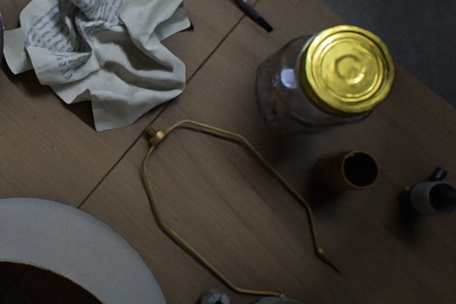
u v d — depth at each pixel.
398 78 0.605
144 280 0.520
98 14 0.602
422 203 0.539
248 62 0.610
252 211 0.581
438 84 1.524
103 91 0.569
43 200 0.581
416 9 1.563
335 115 0.482
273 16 0.619
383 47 0.479
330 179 0.554
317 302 0.565
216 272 0.565
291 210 0.581
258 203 0.583
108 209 0.583
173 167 0.590
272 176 0.588
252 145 0.594
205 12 0.620
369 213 0.580
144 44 0.563
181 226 0.579
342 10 1.564
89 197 0.586
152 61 0.592
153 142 0.581
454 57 1.537
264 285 0.568
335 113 0.482
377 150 0.591
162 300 0.549
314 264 0.571
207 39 0.615
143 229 0.579
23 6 0.623
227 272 0.571
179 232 0.578
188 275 0.571
